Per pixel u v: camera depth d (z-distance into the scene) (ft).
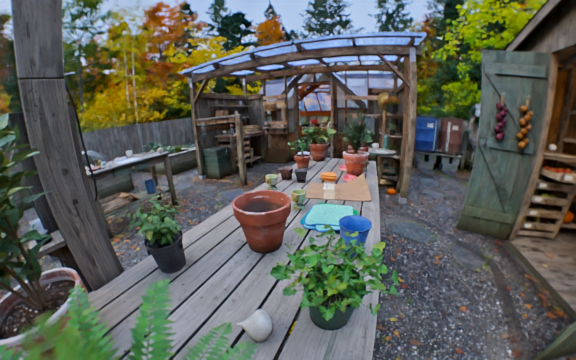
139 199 7.615
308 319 1.038
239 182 12.131
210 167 12.872
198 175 14.240
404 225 6.475
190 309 1.086
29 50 0.570
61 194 0.906
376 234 1.868
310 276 0.997
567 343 1.106
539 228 3.928
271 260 1.605
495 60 3.533
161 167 14.952
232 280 1.376
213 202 9.321
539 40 2.723
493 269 3.595
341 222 1.635
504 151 4.100
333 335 2.228
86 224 1.081
